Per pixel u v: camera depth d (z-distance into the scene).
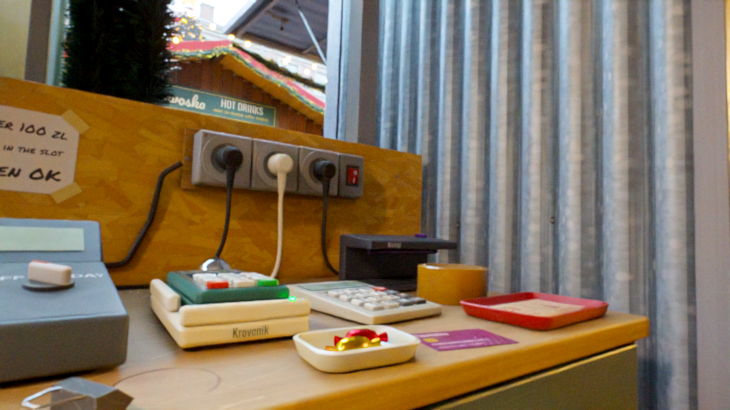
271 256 0.766
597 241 0.711
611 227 0.680
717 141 0.581
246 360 0.295
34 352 0.236
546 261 0.781
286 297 0.360
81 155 0.599
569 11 0.764
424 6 1.080
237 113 4.618
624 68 0.687
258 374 0.268
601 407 0.434
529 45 0.824
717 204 0.576
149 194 0.649
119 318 0.262
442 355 0.324
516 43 0.868
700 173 0.594
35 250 0.361
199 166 0.644
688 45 0.624
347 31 1.382
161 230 0.658
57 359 0.242
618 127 0.684
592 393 0.424
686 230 0.606
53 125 0.580
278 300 0.347
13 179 0.552
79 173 0.597
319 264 0.826
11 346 0.230
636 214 0.665
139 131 0.644
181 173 0.671
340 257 0.706
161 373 0.263
